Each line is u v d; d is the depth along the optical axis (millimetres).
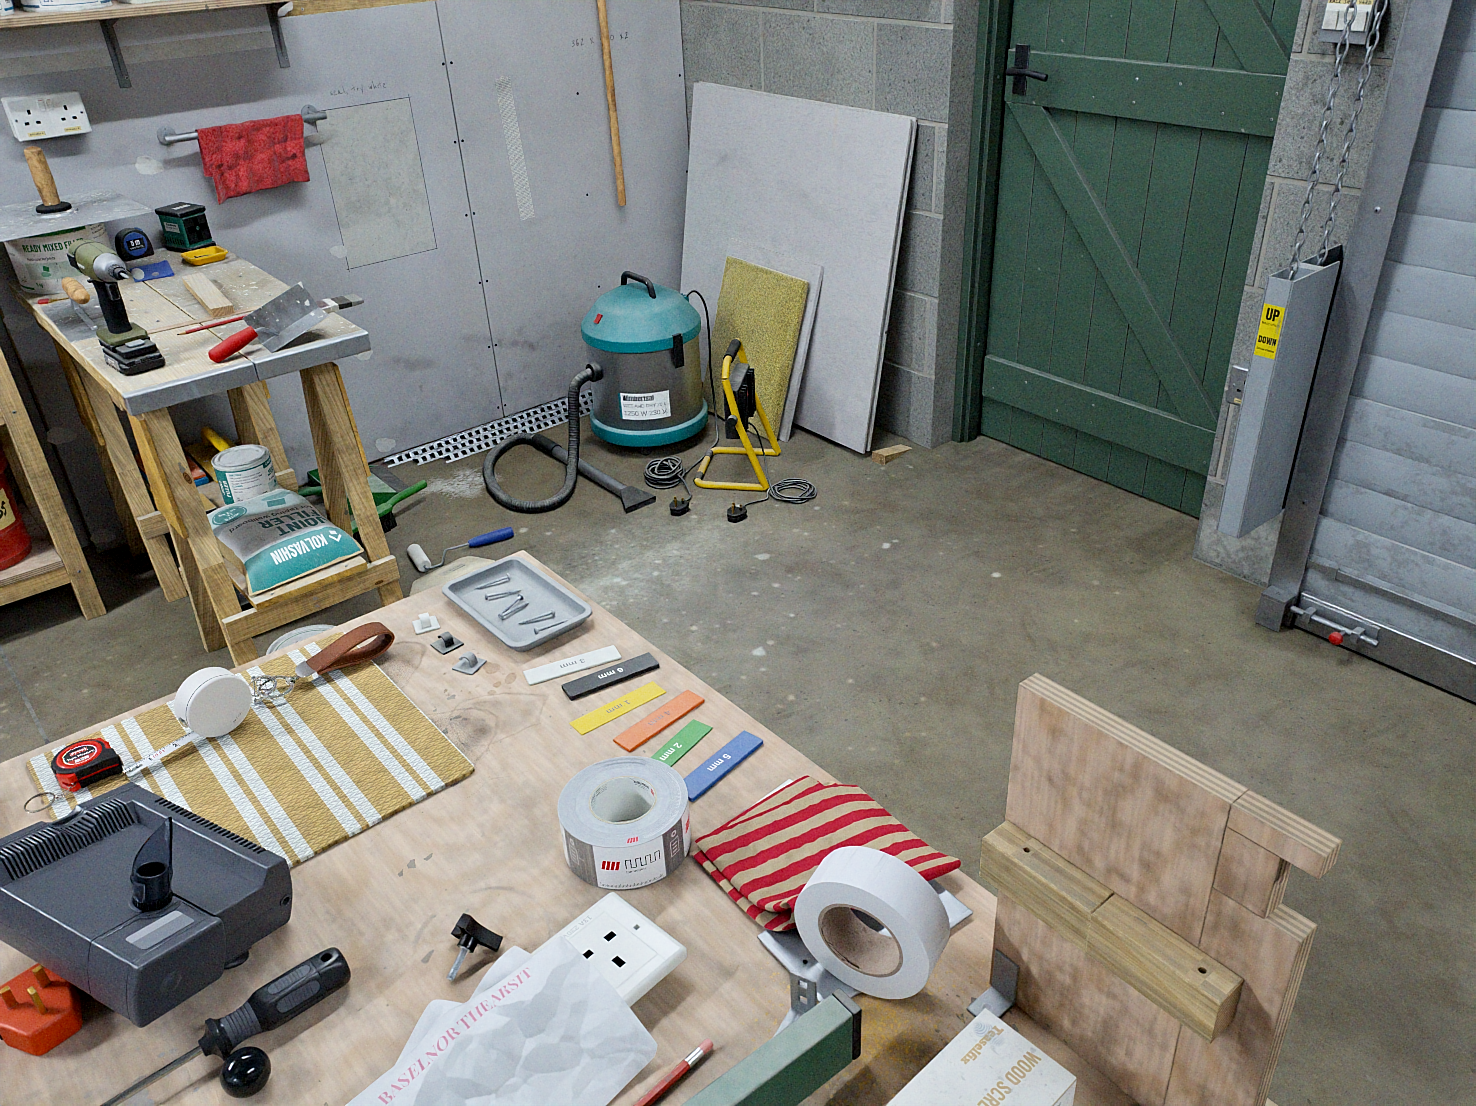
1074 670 2468
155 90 2750
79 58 2635
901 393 3400
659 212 3776
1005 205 3089
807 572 2845
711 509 3139
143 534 2768
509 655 1234
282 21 2865
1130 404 2982
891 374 3403
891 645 2572
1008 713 2356
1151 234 2791
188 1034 852
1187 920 678
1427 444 2229
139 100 2737
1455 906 1904
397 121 3129
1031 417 3278
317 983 856
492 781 1067
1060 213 2966
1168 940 683
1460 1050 1687
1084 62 2744
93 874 887
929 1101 720
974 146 2994
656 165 3702
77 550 2724
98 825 930
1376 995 1767
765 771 1062
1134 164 2761
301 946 915
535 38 3289
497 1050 788
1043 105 2869
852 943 853
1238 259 2647
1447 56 2009
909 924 785
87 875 885
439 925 926
